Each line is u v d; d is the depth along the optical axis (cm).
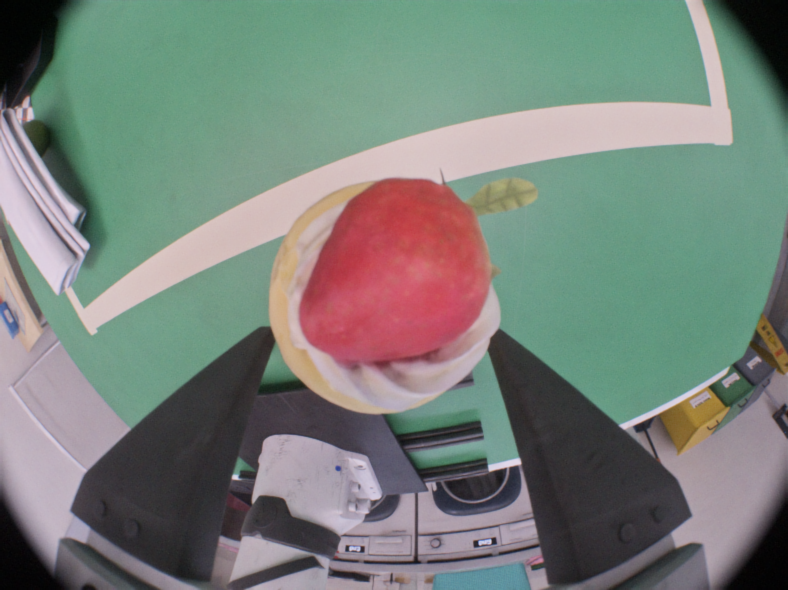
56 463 61.5
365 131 17.9
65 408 82.0
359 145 18.4
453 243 5.2
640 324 24.9
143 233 22.0
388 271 5.0
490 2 12.2
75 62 10.5
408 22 13.6
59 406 78.2
